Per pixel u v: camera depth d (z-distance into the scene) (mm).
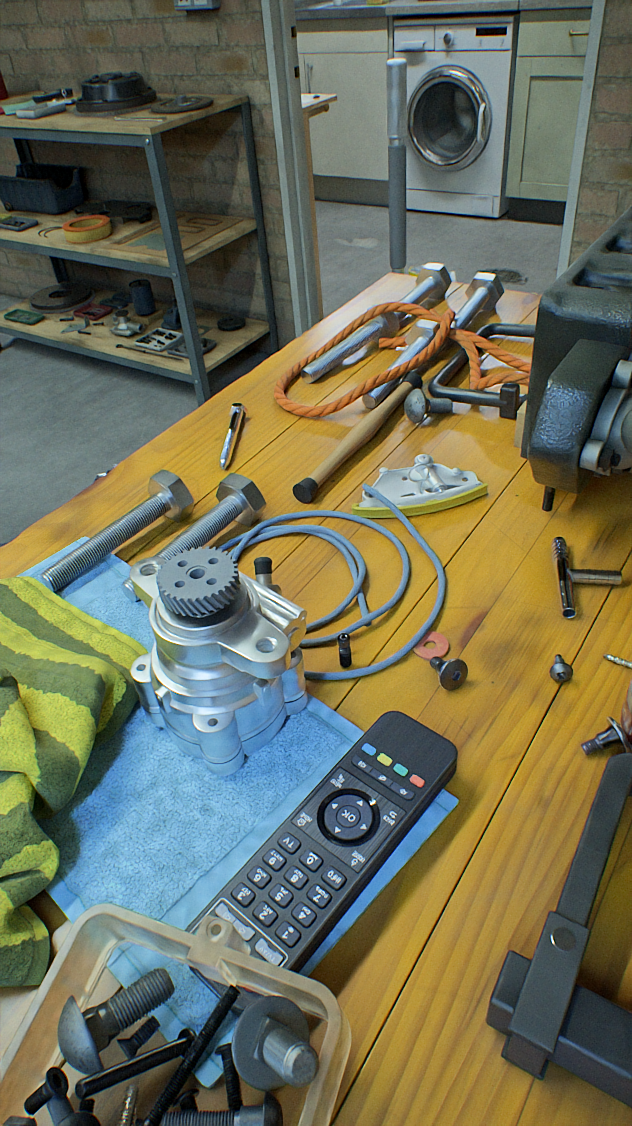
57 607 525
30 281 3424
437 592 520
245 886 346
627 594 502
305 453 671
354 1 3848
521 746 420
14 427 2585
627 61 1683
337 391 753
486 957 338
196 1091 282
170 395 2663
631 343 480
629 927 342
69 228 2465
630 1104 285
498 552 546
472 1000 325
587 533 553
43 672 443
